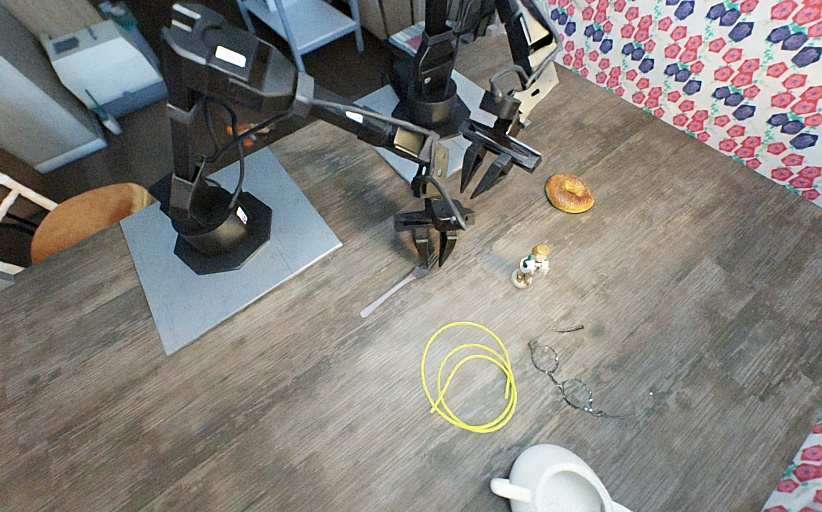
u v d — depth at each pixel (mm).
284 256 621
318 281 602
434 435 471
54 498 453
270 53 370
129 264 639
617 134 759
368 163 747
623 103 812
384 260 619
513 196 682
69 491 456
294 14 2285
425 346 535
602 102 818
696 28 637
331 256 628
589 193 653
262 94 334
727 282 567
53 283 625
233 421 491
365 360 528
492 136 520
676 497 424
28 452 482
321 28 2173
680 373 498
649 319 541
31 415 508
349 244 640
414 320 557
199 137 2018
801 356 502
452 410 486
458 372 512
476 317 555
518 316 553
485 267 602
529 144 755
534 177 705
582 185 657
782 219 625
